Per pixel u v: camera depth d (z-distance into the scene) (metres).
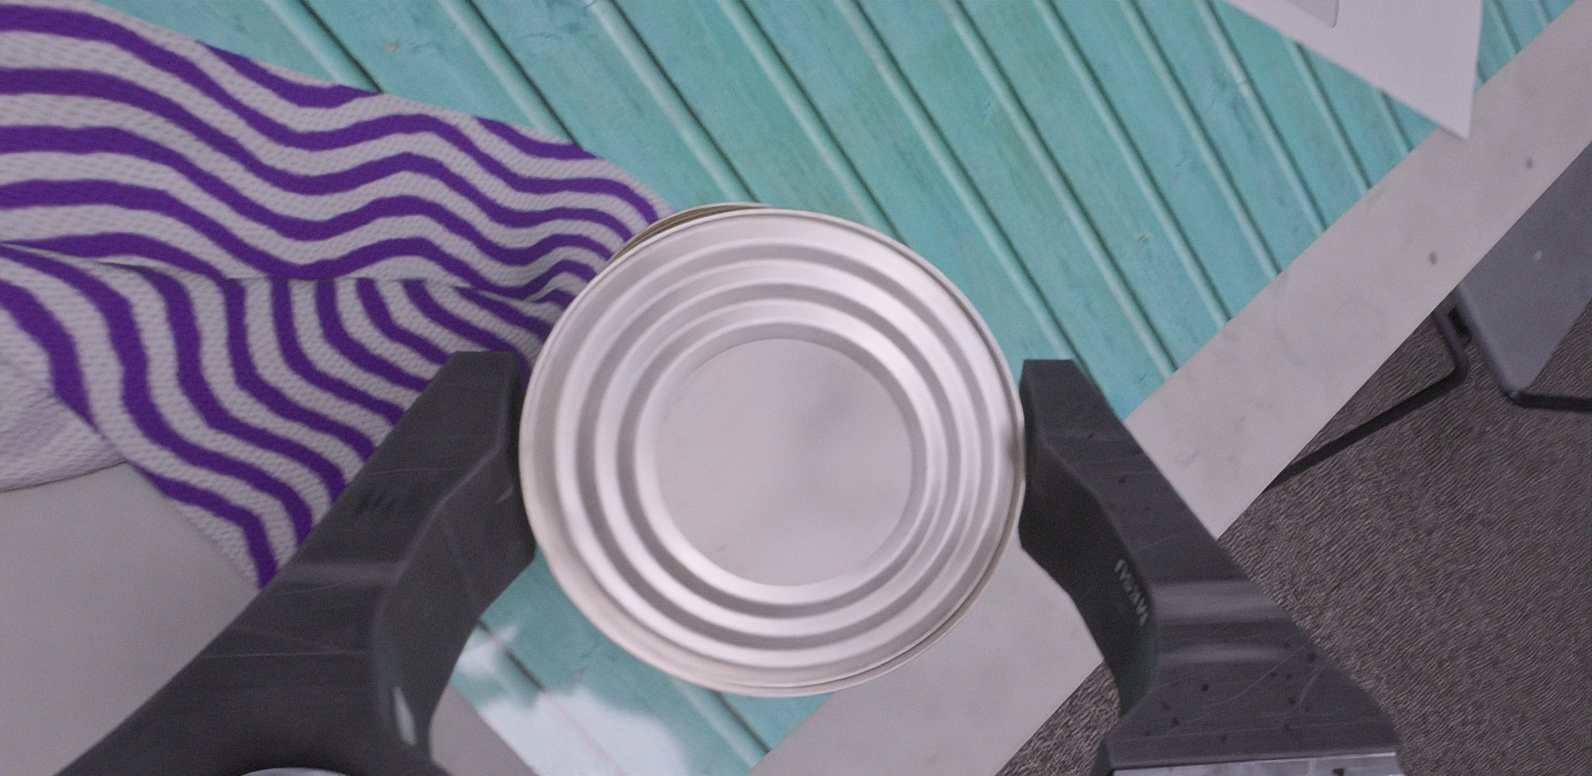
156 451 0.316
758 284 0.169
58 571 0.315
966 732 0.475
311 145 0.341
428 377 0.353
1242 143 0.549
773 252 0.168
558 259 0.367
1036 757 1.373
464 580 0.167
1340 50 0.583
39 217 0.313
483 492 0.163
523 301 0.367
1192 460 0.538
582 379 0.167
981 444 0.188
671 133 0.402
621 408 0.170
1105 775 0.151
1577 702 1.986
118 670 0.322
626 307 0.165
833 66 0.434
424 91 0.358
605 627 0.178
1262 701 0.159
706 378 0.172
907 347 0.179
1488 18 0.651
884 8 0.445
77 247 0.315
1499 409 1.847
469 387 0.168
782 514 0.183
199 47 0.329
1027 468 0.190
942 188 0.461
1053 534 0.190
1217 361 0.545
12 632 0.312
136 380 0.310
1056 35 0.489
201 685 0.134
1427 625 1.762
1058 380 0.190
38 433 0.304
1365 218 0.599
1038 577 0.492
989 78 0.472
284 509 0.339
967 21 0.465
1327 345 0.586
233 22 0.333
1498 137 0.660
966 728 0.475
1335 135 0.583
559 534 0.173
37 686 0.314
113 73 0.320
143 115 0.322
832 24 0.433
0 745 0.311
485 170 0.368
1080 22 0.496
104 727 0.321
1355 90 0.591
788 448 0.179
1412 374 1.729
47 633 0.315
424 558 0.154
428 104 0.359
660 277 0.165
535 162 0.376
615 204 0.390
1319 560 1.630
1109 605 0.182
